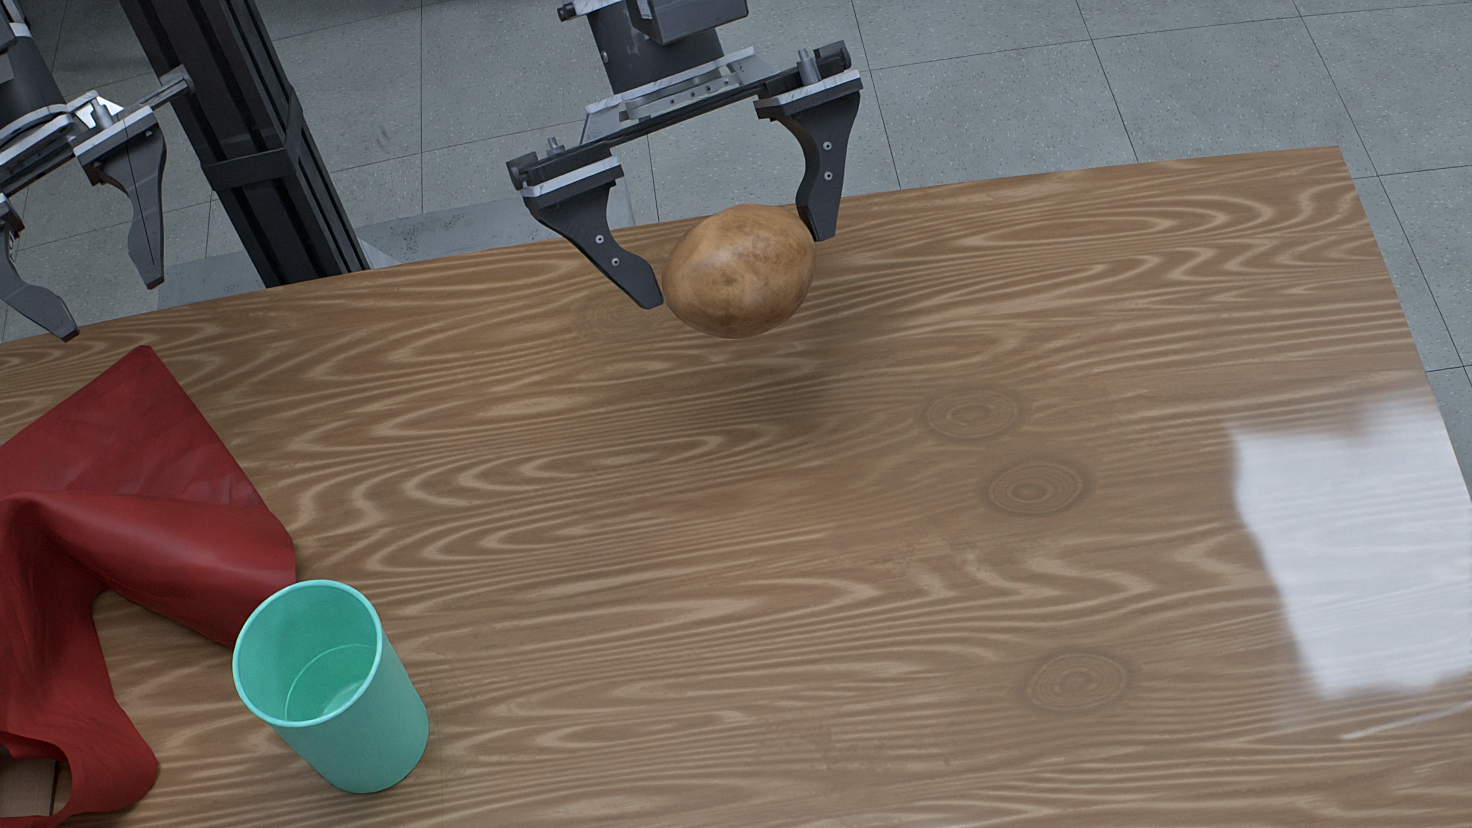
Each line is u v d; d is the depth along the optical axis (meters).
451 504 0.889
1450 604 0.826
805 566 0.858
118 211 2.111
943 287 0.937
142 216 0.732
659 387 0.916
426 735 0.821
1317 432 0.878
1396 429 0.877
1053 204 0.961
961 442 0.888
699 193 2.042
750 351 0.924
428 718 0.831
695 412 0.907
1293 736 0.799
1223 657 0.820
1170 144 2.039
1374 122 2.044
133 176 0.728
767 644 0.839
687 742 0.817
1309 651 0.819
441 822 0.804
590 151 0.748
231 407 0.931
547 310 0.947
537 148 2.098
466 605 0.860
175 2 0.905
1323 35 2.123
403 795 0.812
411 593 0.865
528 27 2.211
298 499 0.897
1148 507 0.863
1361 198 1.984
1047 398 0.898
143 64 2.252
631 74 0.737
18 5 2.278
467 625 0.854
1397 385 0.890
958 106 2.087
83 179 2.148
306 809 0.811
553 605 0.856
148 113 0.720
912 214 0.963
